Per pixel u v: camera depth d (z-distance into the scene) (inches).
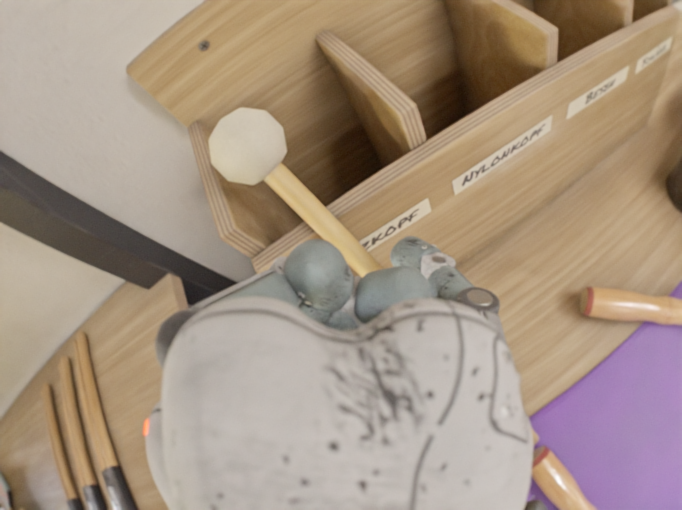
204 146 8.88
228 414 1.97
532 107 7.71
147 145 9.91
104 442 10.90
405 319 2.46
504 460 2.00
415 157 7.82
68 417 12.22
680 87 12.07
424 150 7.80
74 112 7.60
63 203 8.74
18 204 7.08
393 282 4.69
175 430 2.07
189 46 7.60
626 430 9.47
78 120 7.87
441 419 2.06
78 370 12.74
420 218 9.73
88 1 5.39
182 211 12.87
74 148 8.45
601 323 11.48
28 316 12.25
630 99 9.74
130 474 10.56
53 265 11.21
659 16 6.23
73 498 10.71
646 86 9.48
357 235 8.98
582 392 10.88
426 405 2.11
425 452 2.02
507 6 7.00
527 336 12.58
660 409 9.02
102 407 12.13
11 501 13.55
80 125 8.03
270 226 10.07
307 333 2.46
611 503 8.49
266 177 7.20
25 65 5.52
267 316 2.44
